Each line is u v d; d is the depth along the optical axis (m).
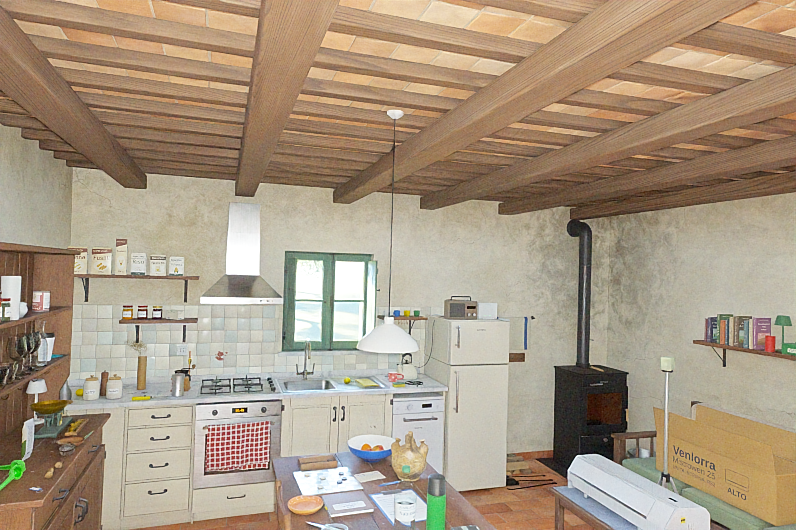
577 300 5.478
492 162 3.315
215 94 2.242
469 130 2.176
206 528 3.739
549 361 5.374
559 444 5.167
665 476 3.481
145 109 2.429
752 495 3.278
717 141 2.717
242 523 3.814
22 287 3.084
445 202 4.419
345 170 3.927
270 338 4.500
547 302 5.366
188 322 4.098
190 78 1.987
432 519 2.098
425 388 4.285
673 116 2.168
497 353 4.476
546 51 1.588
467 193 3.965
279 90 1.759
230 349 4.400
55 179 3.661
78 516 2.810
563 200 4.198
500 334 4.485
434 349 4.675
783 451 3.471
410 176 4.087
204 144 3.065
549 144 2.809
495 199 4.982
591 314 5.531
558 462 5.176
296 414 3.989
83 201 4.075
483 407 4.435
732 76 1.962
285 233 4.546
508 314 5.226
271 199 4.510
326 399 4.057
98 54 1.844
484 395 4.438
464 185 4.019
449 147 2.479
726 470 3.442
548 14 1.421
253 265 4.233
